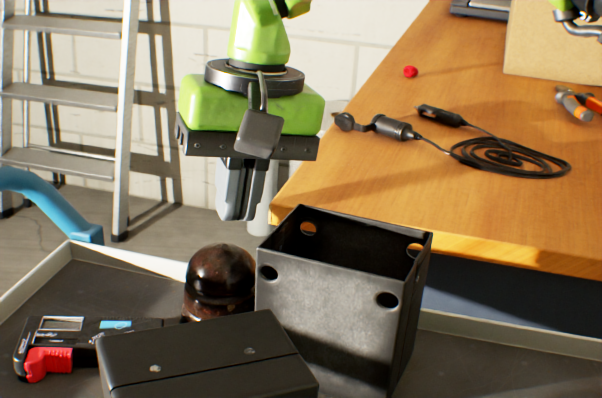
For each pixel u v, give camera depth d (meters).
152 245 2.350
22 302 0.660
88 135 2.569
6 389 0.557
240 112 0.531
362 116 1.080
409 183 0.891
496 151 0.981
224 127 0.533
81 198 2.608
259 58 0.523
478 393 0.578
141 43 2.336
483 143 1.010
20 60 2.495
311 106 0.543
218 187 0.585
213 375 0.405
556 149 1.005
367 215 0.816
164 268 0.704
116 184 2.271
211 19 2.231
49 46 2.436
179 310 0.663
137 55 2.361
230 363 0.415
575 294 0.801
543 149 1.003
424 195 0.864
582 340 0.614
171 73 2.359
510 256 0.781
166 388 0.394
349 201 0.844
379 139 1.007
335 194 0.857
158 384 0.396
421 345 0.631
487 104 1.152
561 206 0.854
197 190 2.551
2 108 2.313
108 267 0.719
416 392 0.578
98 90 2.467
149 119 2.466
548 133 1.057
